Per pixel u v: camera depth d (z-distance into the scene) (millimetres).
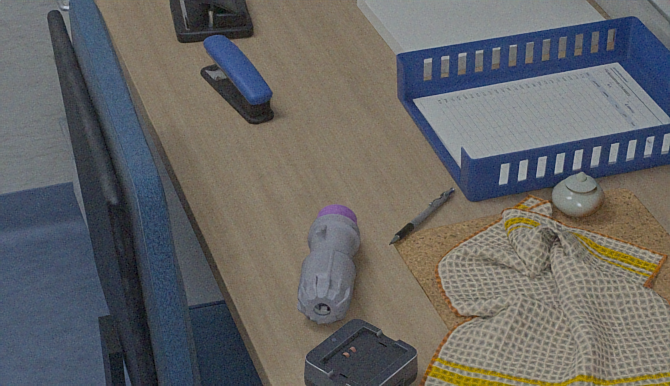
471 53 2198
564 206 1961
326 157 2083
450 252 1911
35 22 2947
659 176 2061
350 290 1805
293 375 1754
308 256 1838
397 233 1933
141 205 1649
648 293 1841
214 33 2302
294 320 1827
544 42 2282
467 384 1741
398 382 1718
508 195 2023
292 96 2197
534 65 2241
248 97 2123
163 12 2372
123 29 2332
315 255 1830
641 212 1991
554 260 1858
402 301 1856
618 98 2190
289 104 2181
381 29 2320
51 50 2989
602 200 1967
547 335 1796
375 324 1824
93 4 1930
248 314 1834
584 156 2023
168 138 2112
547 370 1755
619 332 1803
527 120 2143
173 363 1773
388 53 2290
